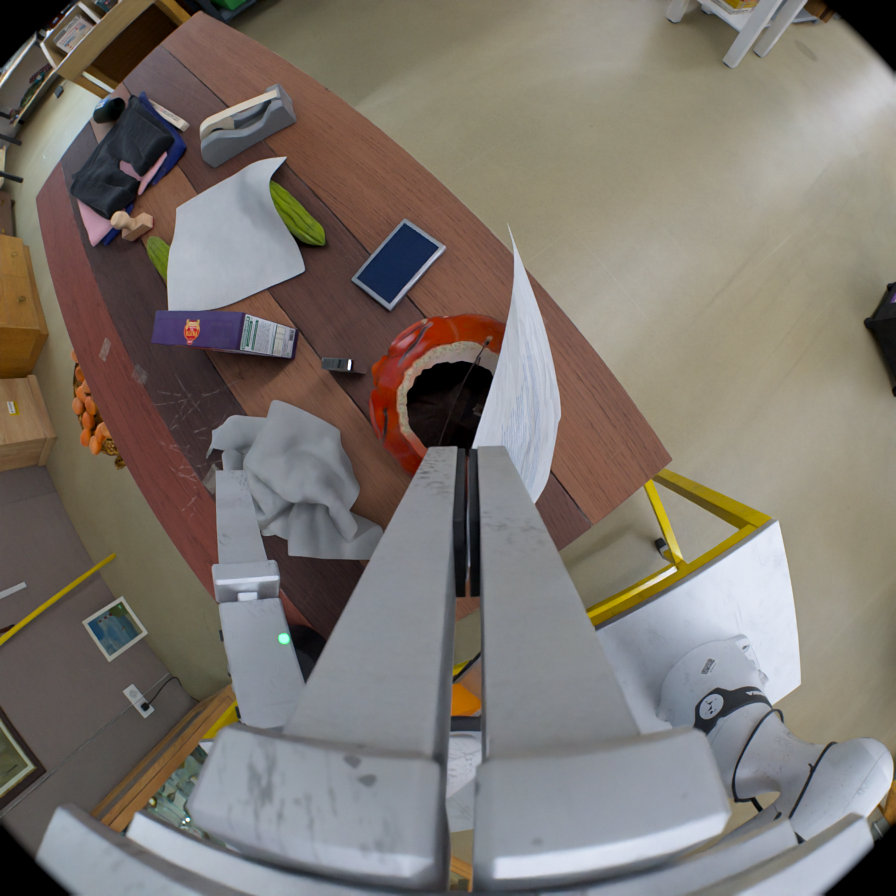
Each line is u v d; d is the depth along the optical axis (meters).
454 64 1.164
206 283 0.483
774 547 0.459
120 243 0.509
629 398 0.452
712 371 1.208
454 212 0.450
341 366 0.427
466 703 0.198
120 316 0.522
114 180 0.470
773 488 1.218
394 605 0.050
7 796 0.375
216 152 0.440
